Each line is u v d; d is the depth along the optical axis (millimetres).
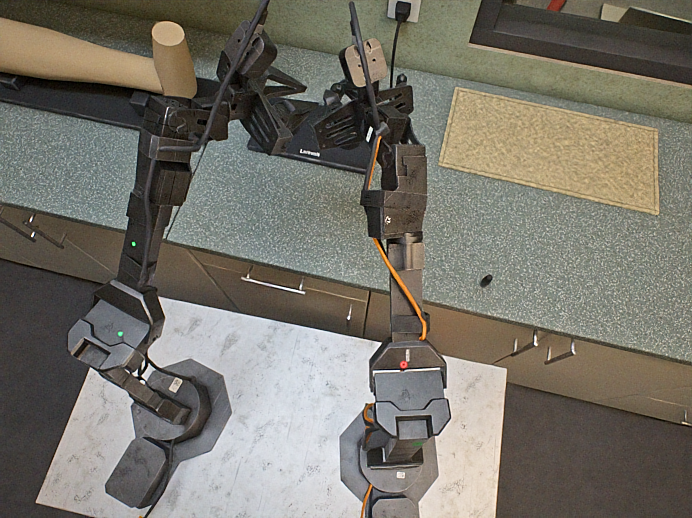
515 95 1142
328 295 1176
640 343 913
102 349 602
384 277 960
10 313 1841
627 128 1103
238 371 1023
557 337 1042
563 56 1043
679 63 997
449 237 996
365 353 1040
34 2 1248
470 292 950
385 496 922
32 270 1910
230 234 994
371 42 535
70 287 1884
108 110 1095
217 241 987
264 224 1003
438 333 1262
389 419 570
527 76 1106
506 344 1199
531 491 1618
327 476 945
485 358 1402
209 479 941
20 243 1485
